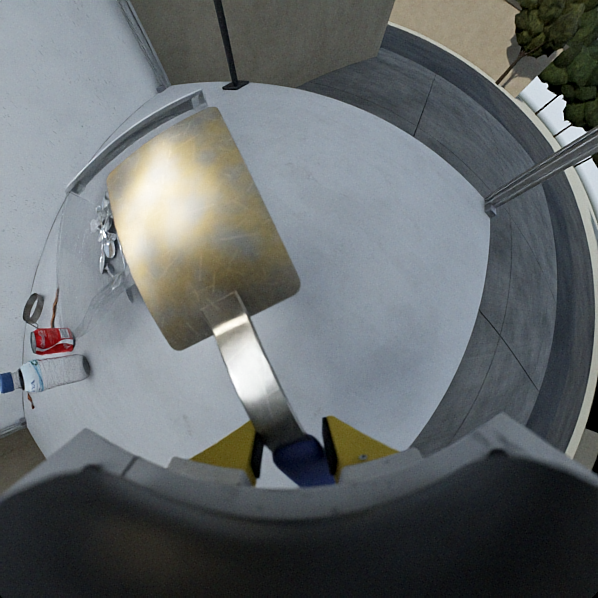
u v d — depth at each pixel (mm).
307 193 287
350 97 1193
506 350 1008
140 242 74
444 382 266
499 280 1061
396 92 1271
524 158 1461
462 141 1230
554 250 1217
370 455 51
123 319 259
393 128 316
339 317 271
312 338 268
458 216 297
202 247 81
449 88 1515
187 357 259
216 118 66
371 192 291
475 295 282
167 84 321
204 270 84
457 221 296
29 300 202
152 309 82
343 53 1037
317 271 276
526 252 1127
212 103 313
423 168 305
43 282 251
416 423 258
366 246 282
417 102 1271
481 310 1028
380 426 257
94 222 244
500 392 970
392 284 278
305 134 301
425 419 258
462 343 273
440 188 302
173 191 72
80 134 195
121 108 260
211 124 66
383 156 302
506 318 1034
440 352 270
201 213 78
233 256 85
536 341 1033
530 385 979
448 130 1233
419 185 299
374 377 265
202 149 69
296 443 71
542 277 1121
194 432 247
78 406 226
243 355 84
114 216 67
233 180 77
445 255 286
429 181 302
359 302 274
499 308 1038
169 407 249
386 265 280
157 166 66
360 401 261
